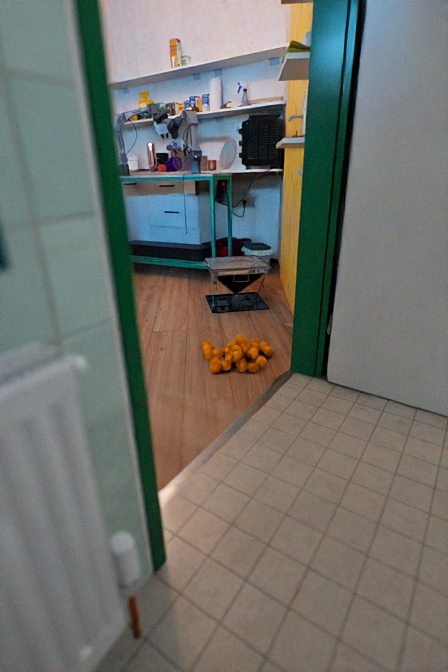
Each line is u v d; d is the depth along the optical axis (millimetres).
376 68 1081
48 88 419
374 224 1226
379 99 1102
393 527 907
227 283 2339
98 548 506
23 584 416
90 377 555
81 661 526
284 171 2720
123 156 3039
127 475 672
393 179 1150
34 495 407
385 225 1207
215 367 1597
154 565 806
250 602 756
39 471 406
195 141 2730
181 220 3360
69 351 515
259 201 3447
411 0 987
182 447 1190
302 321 1518
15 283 434
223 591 777
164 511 965
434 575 798
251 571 815
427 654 669
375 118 1124
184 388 1517
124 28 3621
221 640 696
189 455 1155
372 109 1121
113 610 563
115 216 527
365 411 1345
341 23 1104
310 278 1434
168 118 3415
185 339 1966
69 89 438
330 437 1218
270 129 2724
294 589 778
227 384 1538
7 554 391
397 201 1164
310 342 1530
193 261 3016
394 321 1292
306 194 1333
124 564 599
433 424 1268
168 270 3388
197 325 2144
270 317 2235
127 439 652
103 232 526
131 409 647
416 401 1341
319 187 1300
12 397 358
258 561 836
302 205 1355
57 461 423
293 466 1102
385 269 1252
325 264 1389
